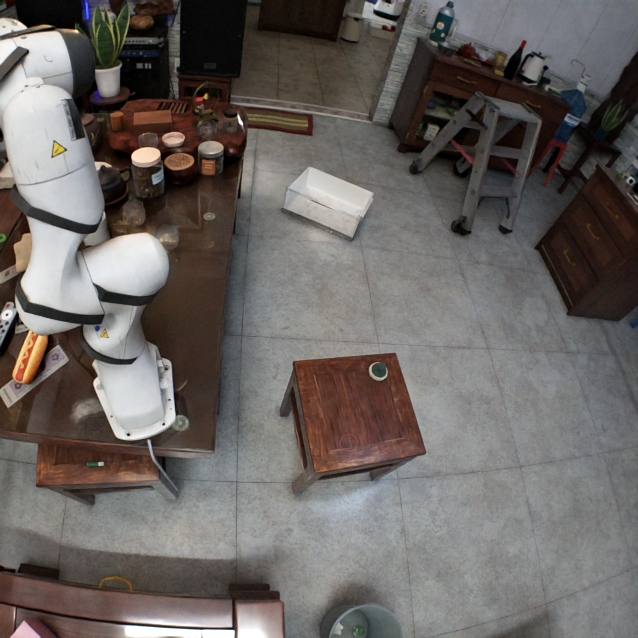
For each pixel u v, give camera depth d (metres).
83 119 1.148
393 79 2.580
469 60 2.142
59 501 1.092
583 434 1.613
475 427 1.541
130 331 0.621
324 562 1.158
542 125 2.408
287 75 3.234
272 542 1.170
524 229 2.484
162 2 1.922
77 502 1.106
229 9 1.784
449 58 2.070
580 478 1.475
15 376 0.717
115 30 1.436
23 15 1.482
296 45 3.869
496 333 1.863
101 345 0.616
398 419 1.076
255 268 1.804
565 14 1.983
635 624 1.091
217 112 1.403
